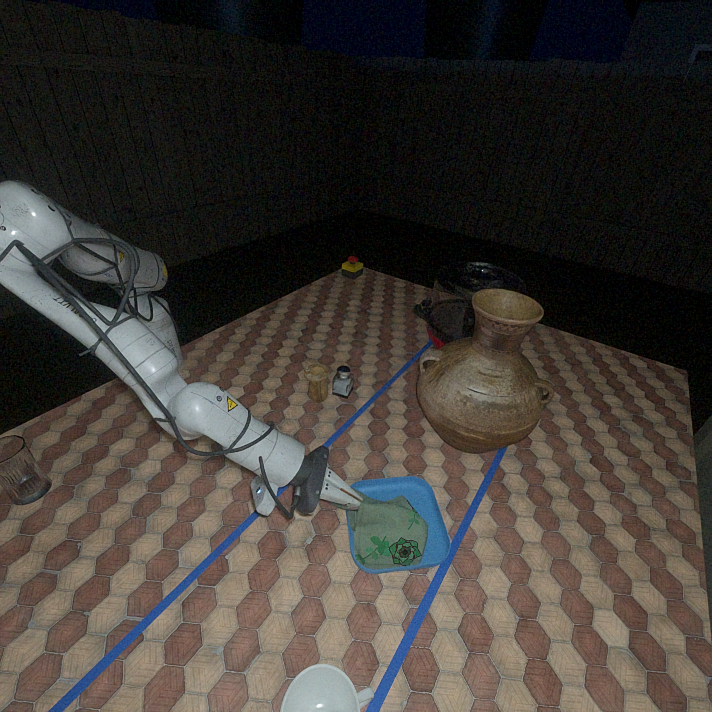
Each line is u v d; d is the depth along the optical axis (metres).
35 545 0.627
